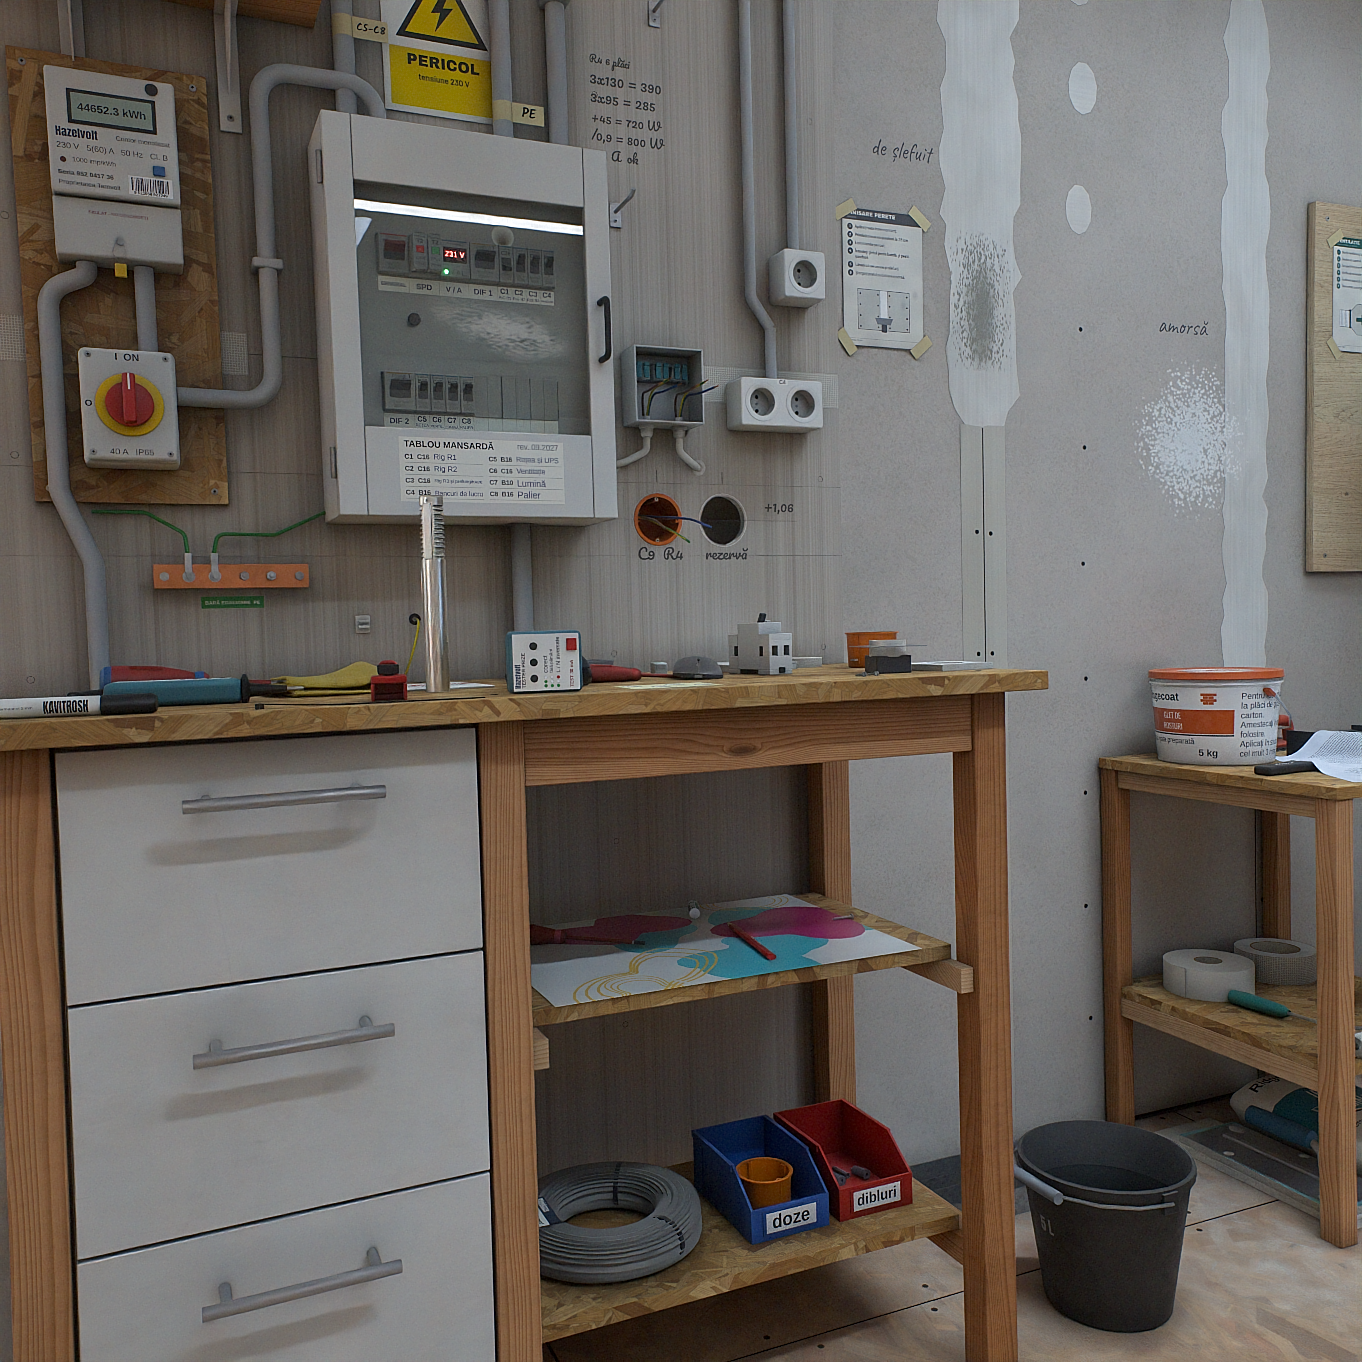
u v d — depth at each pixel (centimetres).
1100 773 216.3
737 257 173.0
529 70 159.9
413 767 115.3
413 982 116.0
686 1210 143.9
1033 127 205.4
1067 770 213.2
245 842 109.5
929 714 140.3
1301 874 237.4
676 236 169.1
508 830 119.8
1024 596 208.2
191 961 108.0
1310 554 233.7
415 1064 116.4
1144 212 215.8
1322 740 203.5
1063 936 214.1
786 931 155.4
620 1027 169.7
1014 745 208.4
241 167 146.1
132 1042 106.3
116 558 142.0
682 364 167.3
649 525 175.1
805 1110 166.0
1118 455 215.4
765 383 170.2
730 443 173.5
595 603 166.0
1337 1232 177.3
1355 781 178.3
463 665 158.9
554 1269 137.3
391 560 154.7
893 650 144.3
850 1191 150.0
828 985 176.5
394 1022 115.4
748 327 174.0
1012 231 204.4
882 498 195.9
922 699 139.8
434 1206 117.6
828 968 141.1
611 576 166.9
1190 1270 171.7
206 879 108.3
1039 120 205.9
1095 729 215.5
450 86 155.7
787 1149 157.5
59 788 103.3
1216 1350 153.5
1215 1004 204.4
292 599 150.0
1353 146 235.9
